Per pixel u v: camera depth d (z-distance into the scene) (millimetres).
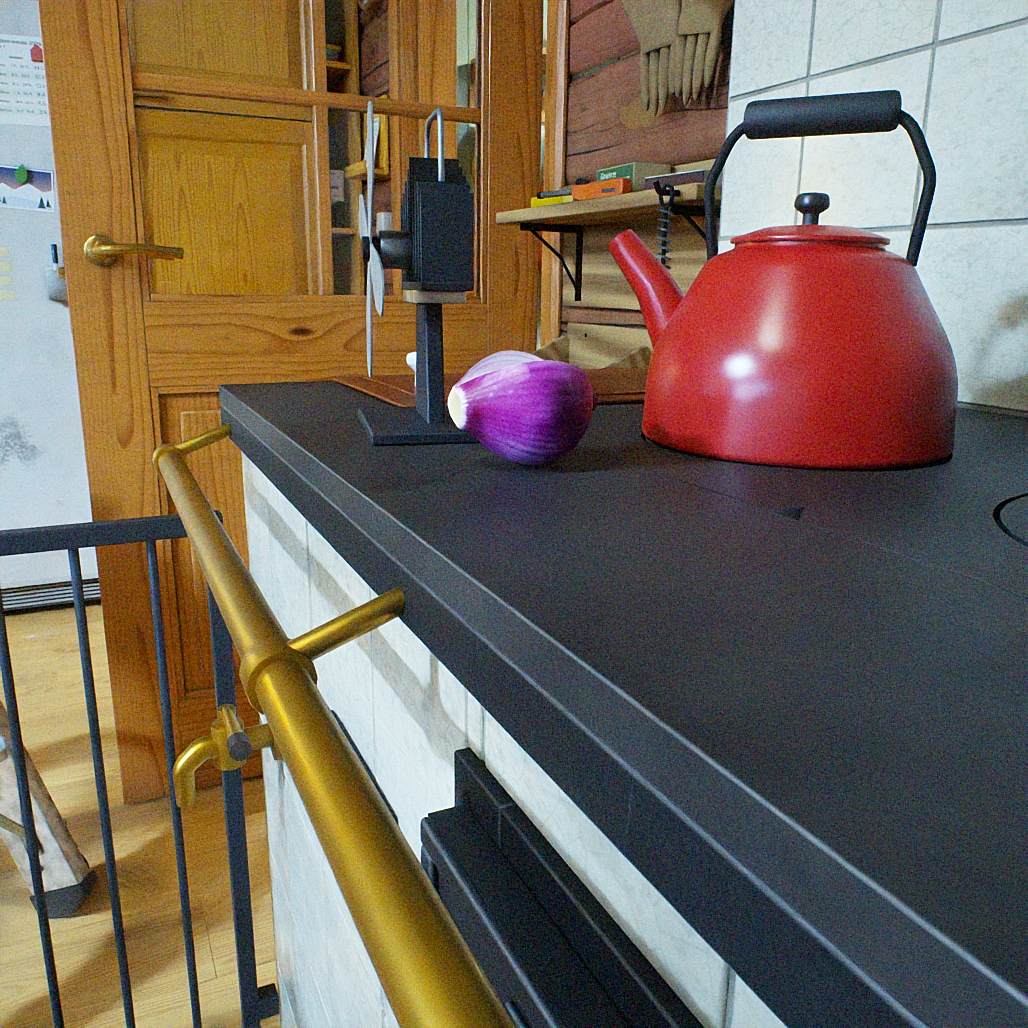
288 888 853
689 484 447
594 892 276
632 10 1299
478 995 187
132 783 1617
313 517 516
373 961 209
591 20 1503
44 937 863
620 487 438
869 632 258
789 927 169
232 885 935
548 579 300
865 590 294
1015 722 205
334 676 579
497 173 1651
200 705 1640
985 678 228
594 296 1545
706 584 297
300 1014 866
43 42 1297
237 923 947
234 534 1598
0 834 1315
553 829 298
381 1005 556
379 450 524
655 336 592
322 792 264
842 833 162
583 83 1545
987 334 739
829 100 516
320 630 361
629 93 1420
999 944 135
